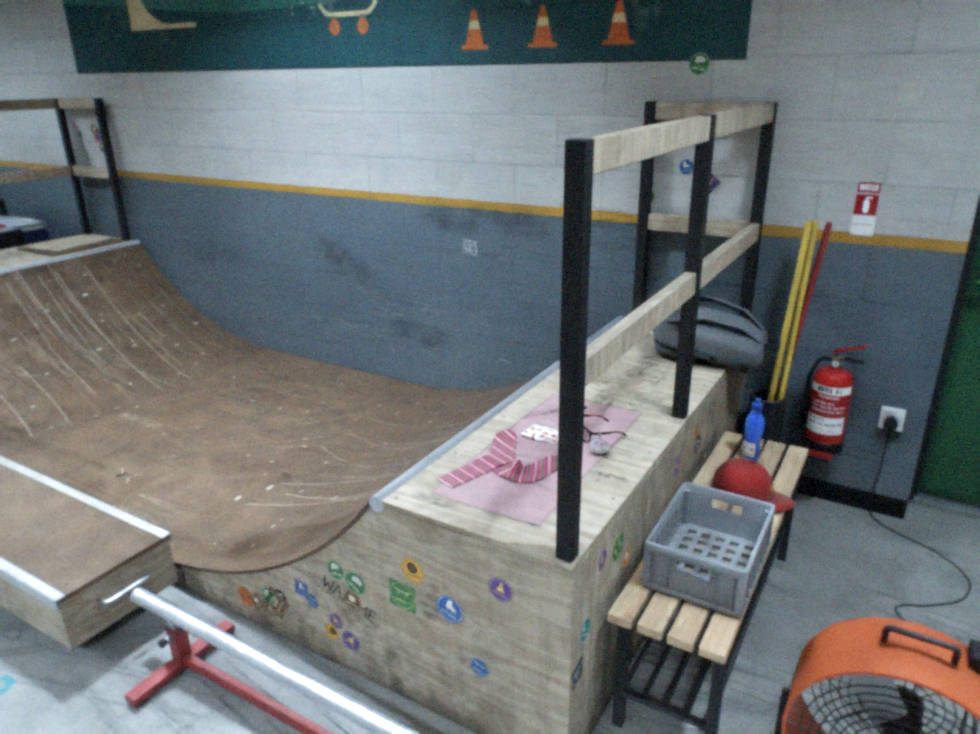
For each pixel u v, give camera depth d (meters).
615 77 3.073
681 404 2.378
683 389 2.357
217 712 2.181
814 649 1.810
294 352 4.707
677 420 2.388
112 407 3.968
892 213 2.712
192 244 4.880
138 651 2.417
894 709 1.713
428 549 1.937
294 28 3.853
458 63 3.427
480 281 3.772
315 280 4.392
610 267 3.370
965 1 2.403
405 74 3.597
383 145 3.806
